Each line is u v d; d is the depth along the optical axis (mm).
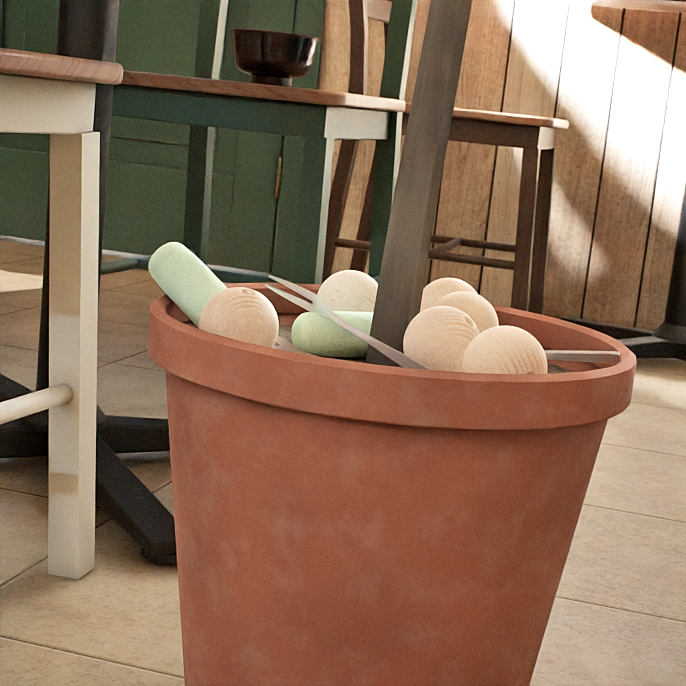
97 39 1415
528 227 2499
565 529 829
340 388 725
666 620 1230
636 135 2977
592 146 3007
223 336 808
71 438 1150
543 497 789
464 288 967
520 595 809
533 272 2853
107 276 3016
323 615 780
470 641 798
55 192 1107
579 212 3038
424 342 826
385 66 2015
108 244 3379
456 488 754
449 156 3101
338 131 1758
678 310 2599
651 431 2011
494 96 3051
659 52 2936
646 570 1365
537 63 3013
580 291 3065
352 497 753
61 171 1101
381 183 2051
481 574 783
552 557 825
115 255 3387
